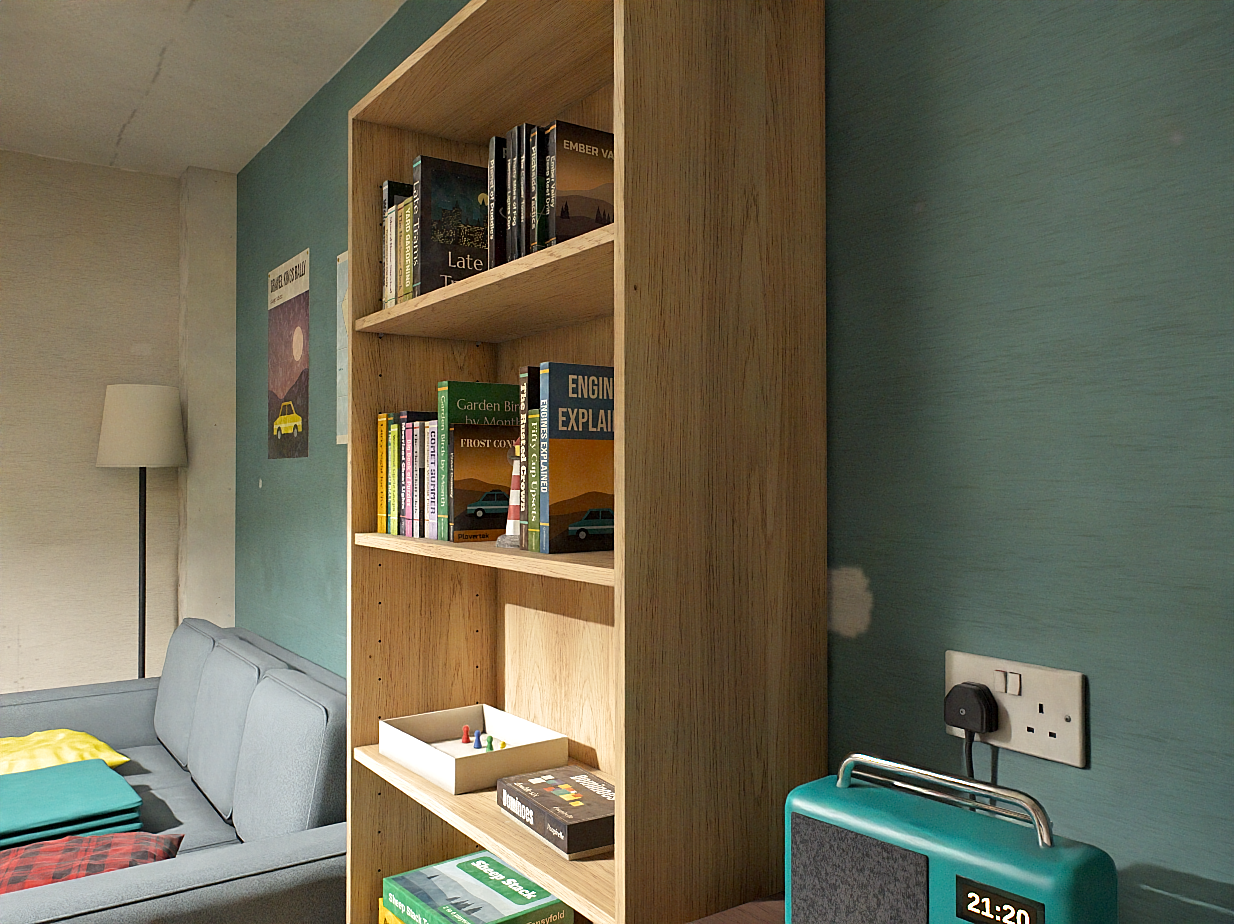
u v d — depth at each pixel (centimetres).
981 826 74.6
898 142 105.8
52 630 325.2
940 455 101.0
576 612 153.3
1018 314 93.8
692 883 100.2
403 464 152.7
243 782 208.1
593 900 102.1
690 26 101.4
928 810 78.1
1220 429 78.9
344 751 185.4
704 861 101.2
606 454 121.8
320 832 174.8
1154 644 83.1
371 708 161.5
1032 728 91.8
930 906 73.2
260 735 202.5
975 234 97.8
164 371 346.0
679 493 99.8
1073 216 89.3
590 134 118.9
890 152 106.6
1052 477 90.8
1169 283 82.3
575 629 153.5
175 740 266.5
